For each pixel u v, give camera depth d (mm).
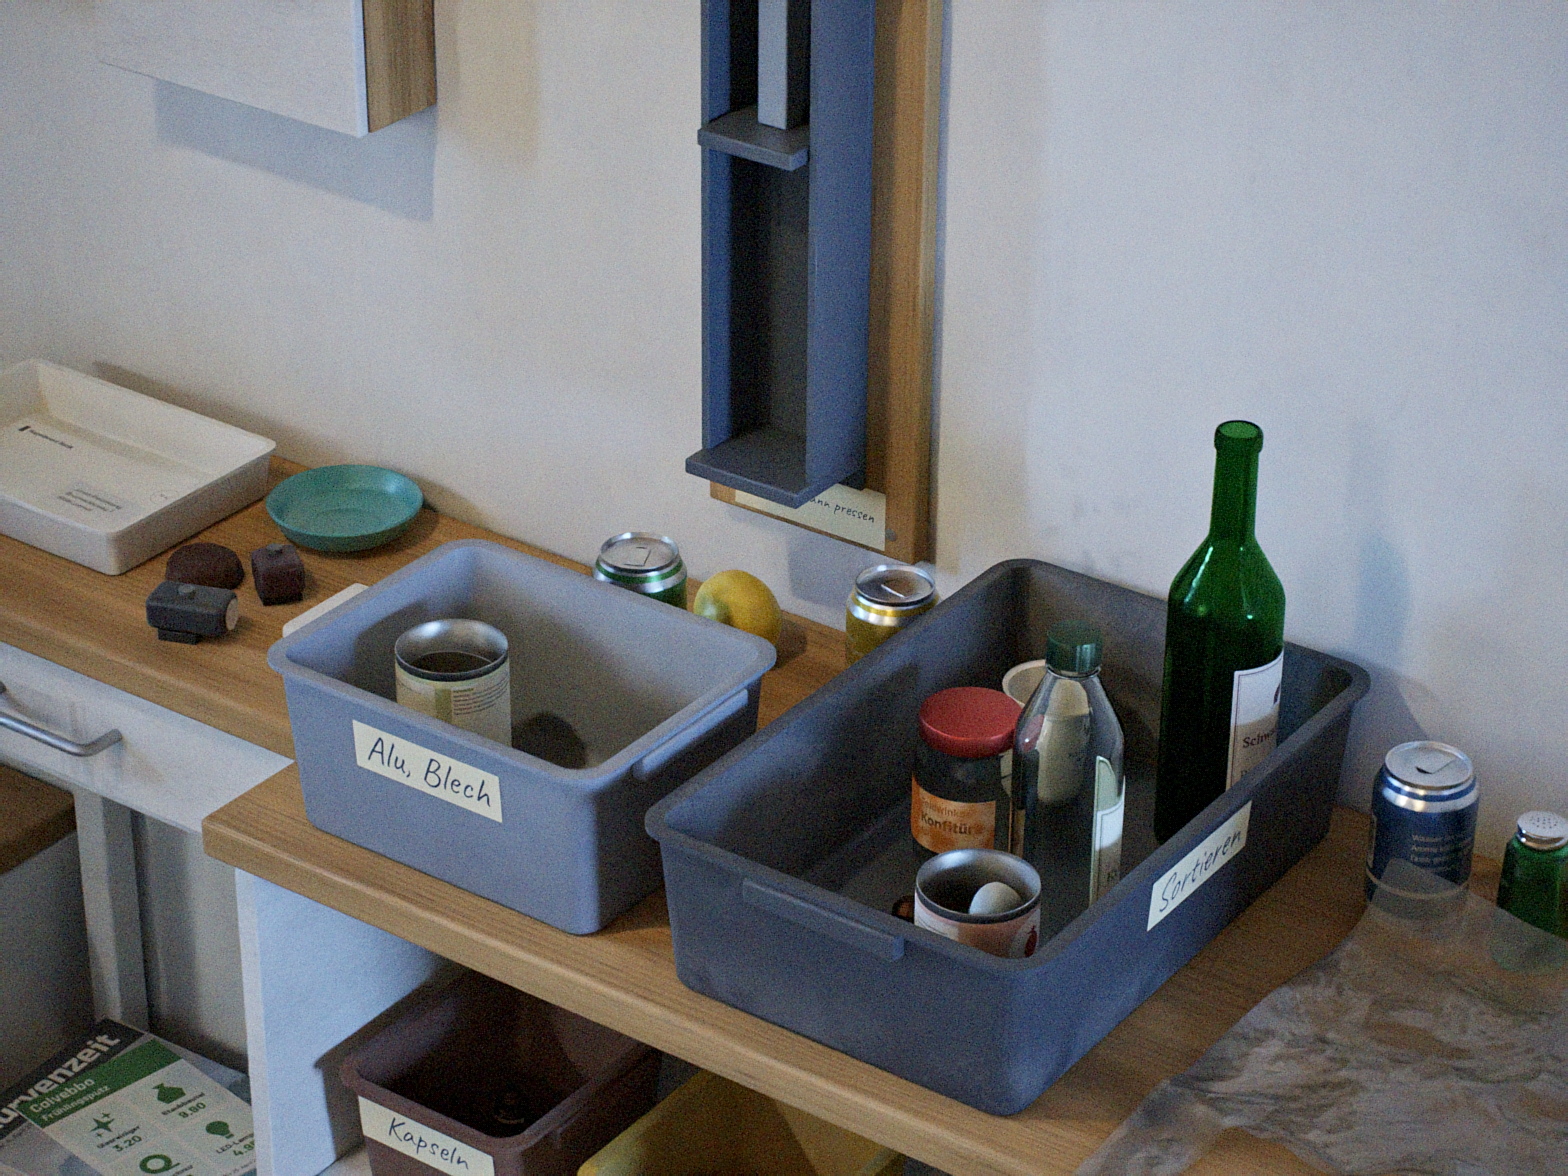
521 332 2862
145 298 3096
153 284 3083
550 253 2813
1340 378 2450
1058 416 2596
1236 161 2431
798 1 2512
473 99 2797
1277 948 2426
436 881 2485
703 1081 2669
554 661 2608
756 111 2576
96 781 2871
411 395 2959
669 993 2376
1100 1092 2289
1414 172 2358
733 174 2605
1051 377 2586
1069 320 2558
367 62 2739
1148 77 2445
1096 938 2265
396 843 2490
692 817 2360
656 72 2684
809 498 2636
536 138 2776
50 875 3396
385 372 2965
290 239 2969
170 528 2912
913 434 2651
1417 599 2483
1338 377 2451
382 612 2561
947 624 2563
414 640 2549
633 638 2558
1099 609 2596
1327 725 2439
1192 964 2409
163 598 2784
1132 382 2548
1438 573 2465
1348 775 2573
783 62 2523
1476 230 2349
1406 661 2508
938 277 2609
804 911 2258
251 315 3029
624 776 2388
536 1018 2816
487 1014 2798
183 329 3083
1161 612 2567
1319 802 2500
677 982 2386
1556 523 2398
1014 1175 2231
